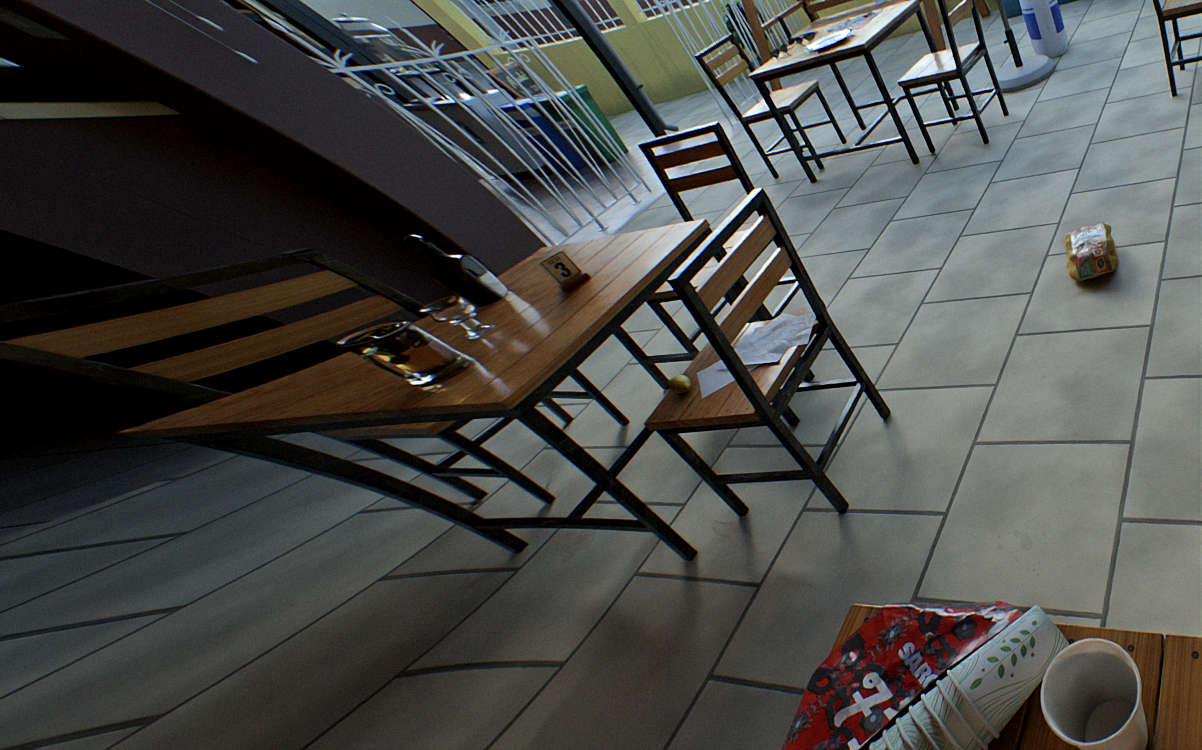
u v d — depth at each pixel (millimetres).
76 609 2726
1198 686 650
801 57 3742
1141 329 2202
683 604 1885
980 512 1819
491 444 2903
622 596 1980
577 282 2011
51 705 2395
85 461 3593
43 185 3445
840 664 781
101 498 3295
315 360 3892
